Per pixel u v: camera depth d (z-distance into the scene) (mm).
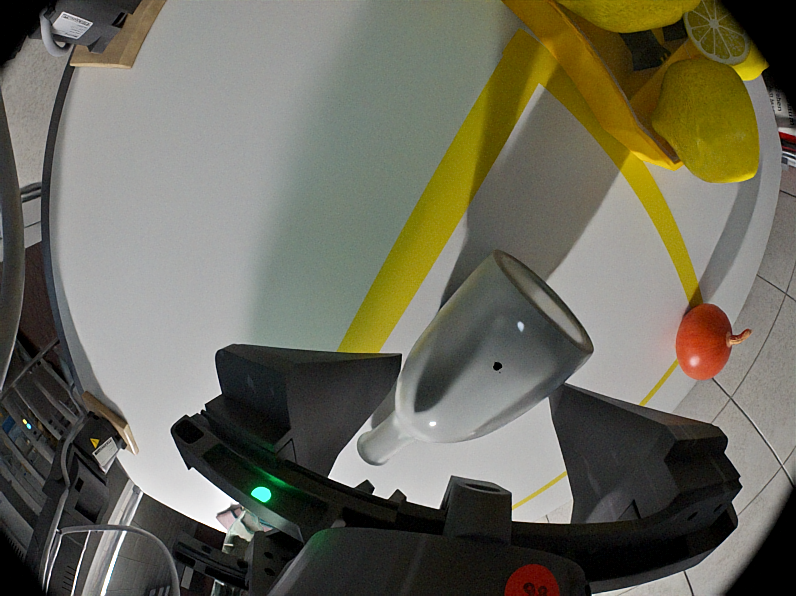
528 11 62
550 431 207
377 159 110
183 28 65
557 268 134
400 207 120
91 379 180
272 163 108
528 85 90
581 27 67
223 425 63
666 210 113
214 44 75
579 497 59
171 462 244
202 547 76
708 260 129
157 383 172
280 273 133
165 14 55
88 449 149
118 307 139
